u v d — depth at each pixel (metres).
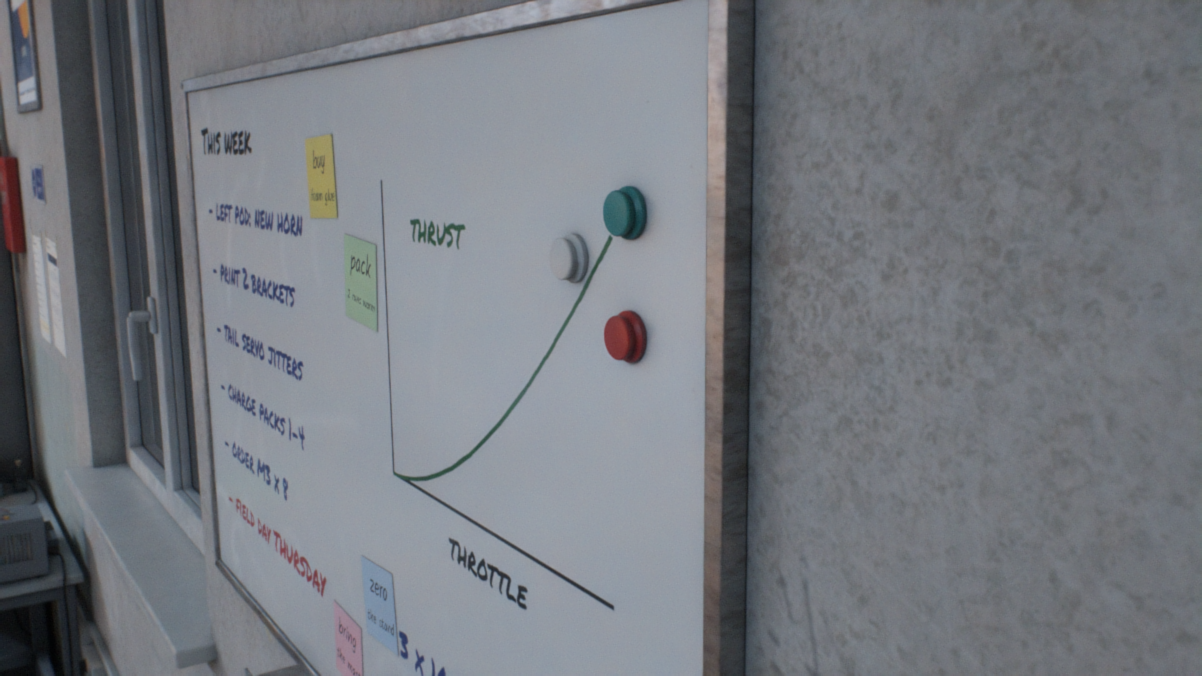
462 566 0.856
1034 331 0.421
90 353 2.588
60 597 2.836
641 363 0.622
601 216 0.641
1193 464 0.374
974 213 0.439
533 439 0.738
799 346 0.532
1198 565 0.377
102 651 2.729
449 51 0.784
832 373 0.515
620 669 0.674
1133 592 0.398
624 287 0.628
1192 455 0.374
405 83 0.853
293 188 1.109
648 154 0.596
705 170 0.556
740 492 0.572
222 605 1.626
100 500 2.382
